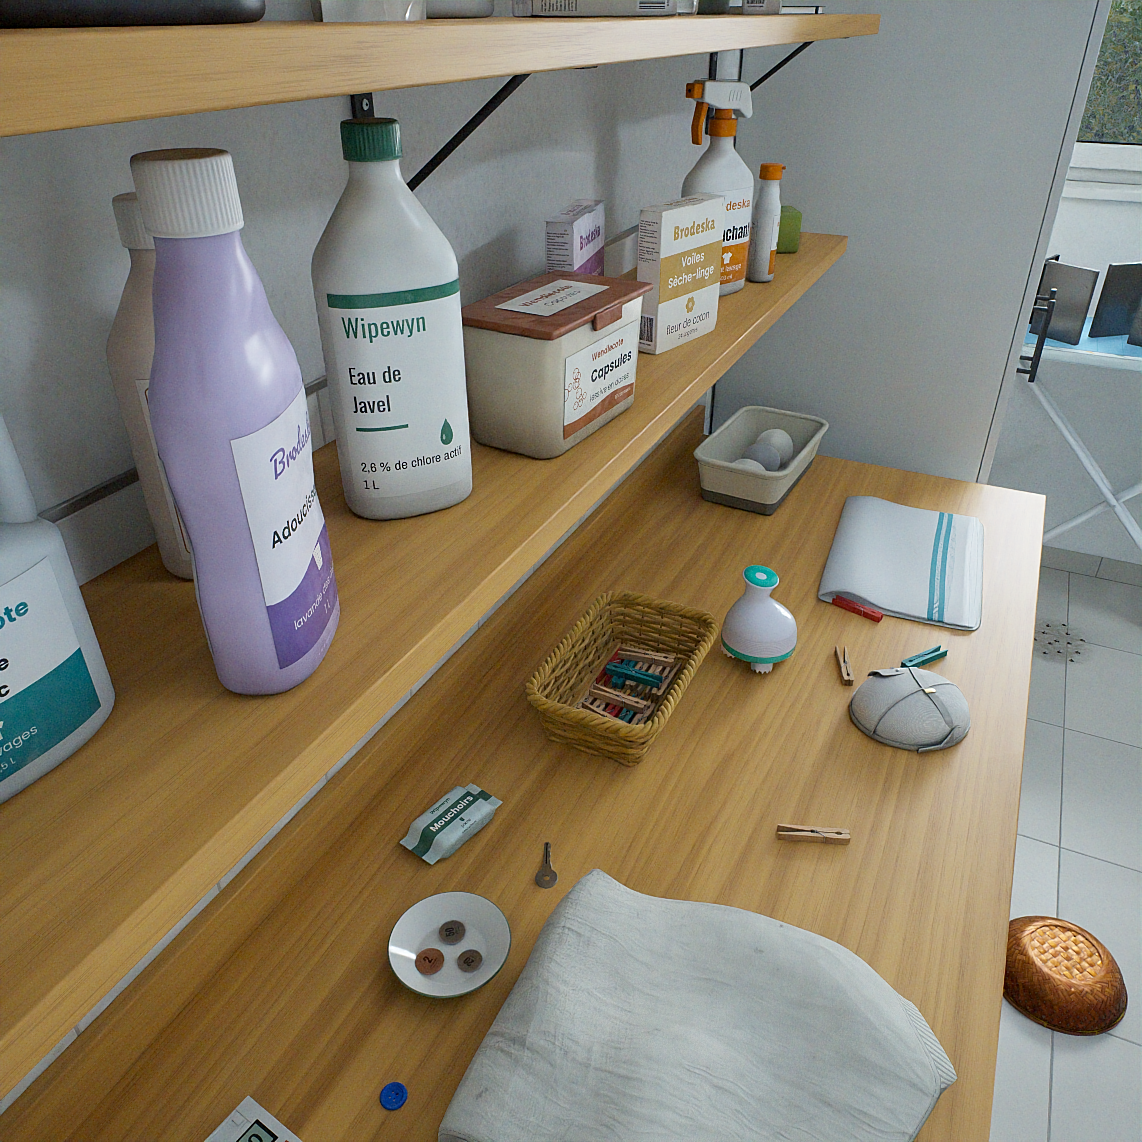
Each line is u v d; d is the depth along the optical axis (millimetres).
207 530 448
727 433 1644
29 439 551
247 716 491
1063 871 2004
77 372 570
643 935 756
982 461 1705
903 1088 685
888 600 1286
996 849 917
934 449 1733
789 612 1166
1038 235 1490
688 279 995
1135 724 2414
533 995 700
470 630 1131
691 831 940
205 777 452
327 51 370
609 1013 703
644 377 940
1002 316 1571
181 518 451
